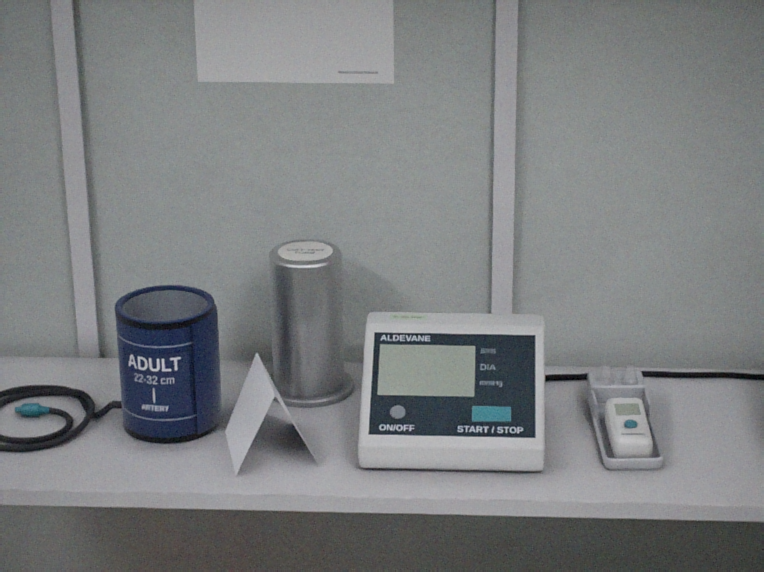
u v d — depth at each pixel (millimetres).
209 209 2054
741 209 2017
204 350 1894
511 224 2027
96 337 2111
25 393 2018
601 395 1964
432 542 2204
